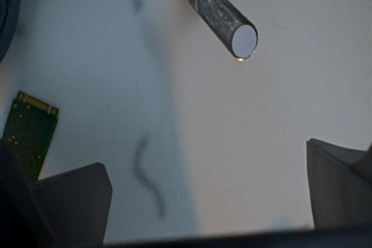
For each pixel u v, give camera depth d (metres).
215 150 0.261
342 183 0.091
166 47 0.233
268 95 0.259
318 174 0.124
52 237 0.051
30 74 0.218
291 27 0.249
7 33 0.194
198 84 0.244
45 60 0.218
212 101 0.250
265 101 0.259
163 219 0.267
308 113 0.270
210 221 0.277
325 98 0.270
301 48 0.255
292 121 0.269
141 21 0.225
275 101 0.261
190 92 0.245
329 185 0.107
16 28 0.210
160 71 0.236
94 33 0.220
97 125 0.236
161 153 0.252
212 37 0.238
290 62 0.256
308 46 0.255
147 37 0.228
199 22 0.233
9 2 0.190
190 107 0.248
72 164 0.239
